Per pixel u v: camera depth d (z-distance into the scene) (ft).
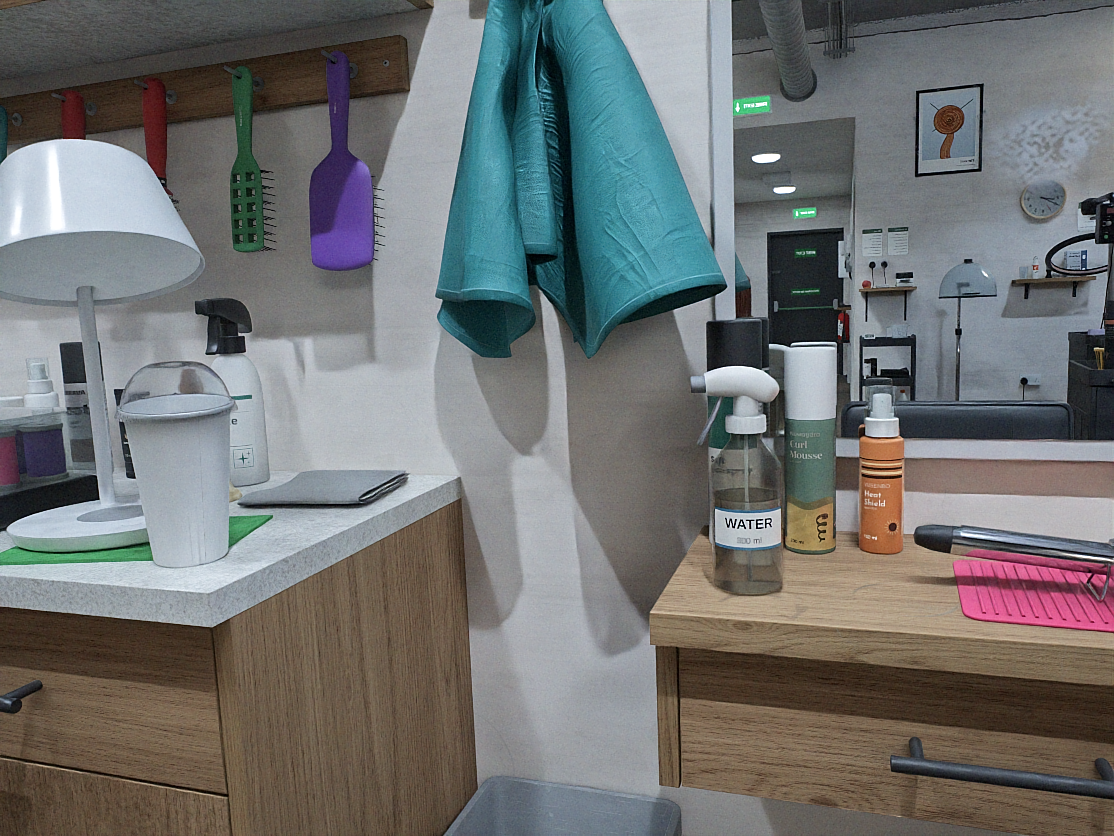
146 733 2.347
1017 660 2.040
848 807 2.285
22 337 4.172
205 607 2.136
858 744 2.254
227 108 3.561
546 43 3.019
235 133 3.633
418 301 3.466
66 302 2.896
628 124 2.677
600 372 3.263
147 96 3.504
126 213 2.480
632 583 3.337
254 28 3.430
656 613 2.316
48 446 3.077
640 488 3.274
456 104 3.301
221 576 2.258
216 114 3.604
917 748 2.145
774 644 2.223
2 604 2.364
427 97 3.335
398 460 3.596
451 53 3.280
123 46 3.585
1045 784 1.985
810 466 2.746
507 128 2.996
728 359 2.800
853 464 3.013
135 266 2.742
